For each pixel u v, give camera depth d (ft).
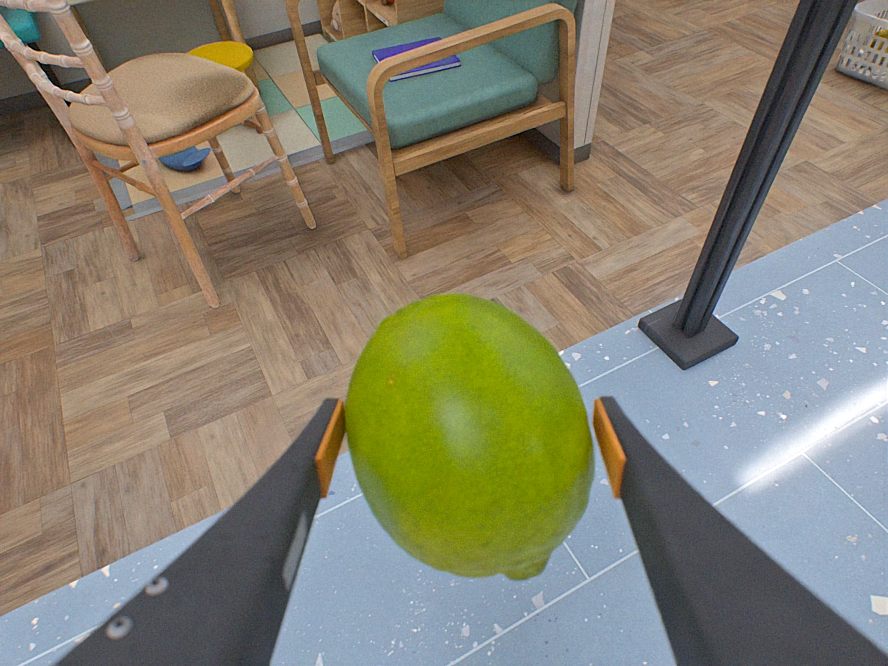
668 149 6.481
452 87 4.969
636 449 0.378
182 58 4.891
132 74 4.704
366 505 1.404
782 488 1.381
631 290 5.106
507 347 0.397
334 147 6.849
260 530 0.317
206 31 8.204
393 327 0.426
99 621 1.267
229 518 0.327
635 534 0.351
